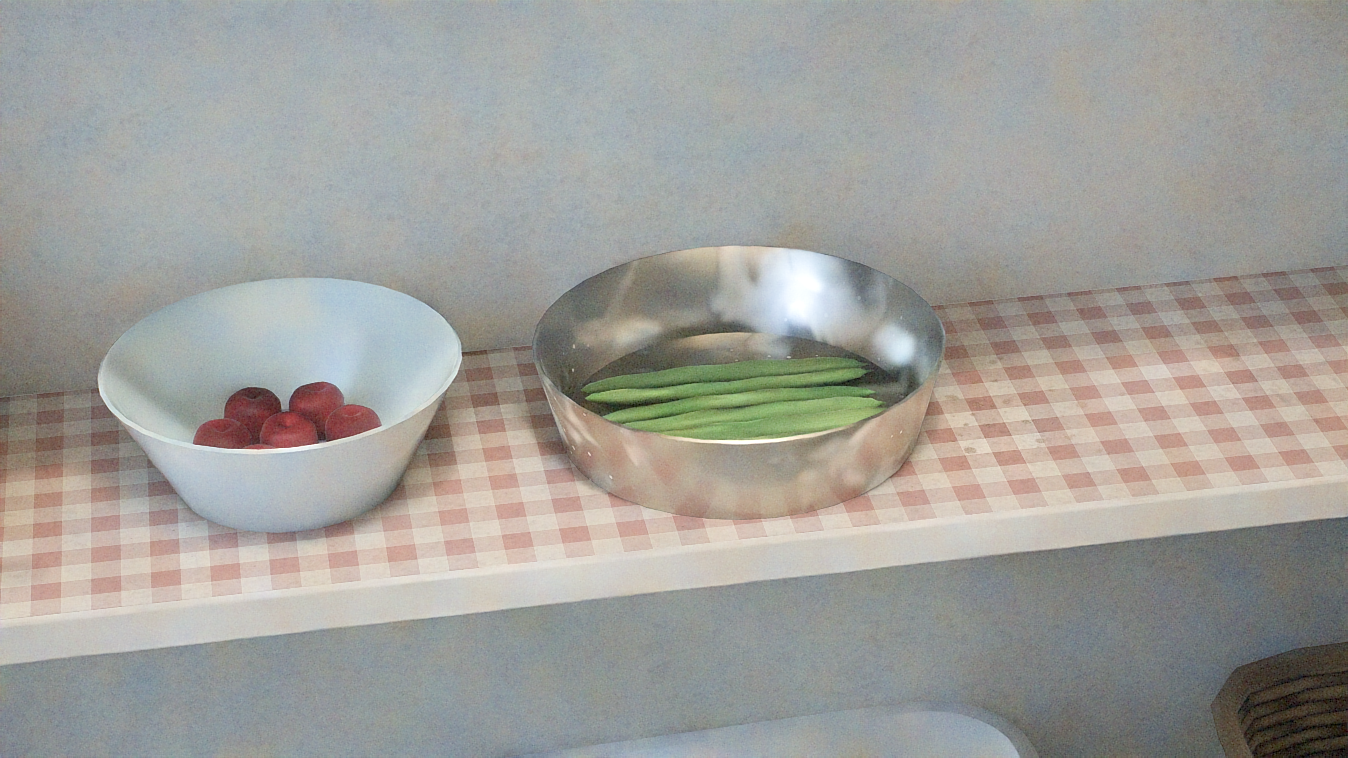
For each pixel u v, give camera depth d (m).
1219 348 1.269
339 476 1.135
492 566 1.134
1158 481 1.177
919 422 1.186
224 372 1.223
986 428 1.215
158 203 1.230
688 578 1.148
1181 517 1.173
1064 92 1.275
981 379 1.250
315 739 1.369
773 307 1.275
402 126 1.231
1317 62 1.288
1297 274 1.326
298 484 1.131
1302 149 1.308
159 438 1.122
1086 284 1.322
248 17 1.198
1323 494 1.179
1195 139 1.296
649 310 1.269
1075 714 1.435
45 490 1.188
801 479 1.148
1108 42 1.267
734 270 1.274
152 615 1.116
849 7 1.239
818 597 1.378
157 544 1.152
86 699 1.338
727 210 1.275
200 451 1.116
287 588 1.123
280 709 1.358
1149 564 1.400
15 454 1.213
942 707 1.412
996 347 1.274
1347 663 1.414
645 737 1.399
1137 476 1.180
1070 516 1.164
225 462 1.118
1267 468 1.184
